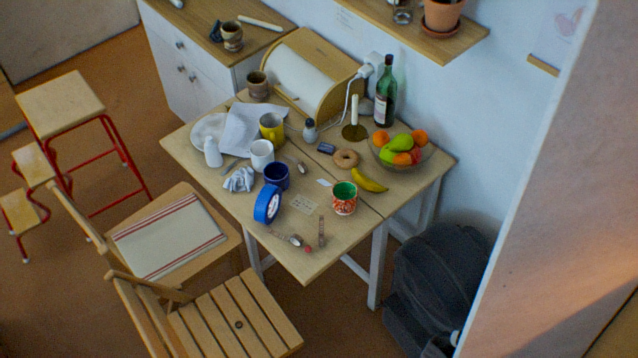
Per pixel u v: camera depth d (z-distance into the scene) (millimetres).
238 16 2368
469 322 1589
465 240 1992
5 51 3296
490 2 1579
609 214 1316
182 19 2398
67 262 2684
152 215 2244
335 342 2409
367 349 2386
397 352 2375
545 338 1854
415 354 2224
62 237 2771
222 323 1986
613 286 1674
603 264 1528
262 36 2314
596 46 875
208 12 2423
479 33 1616
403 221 2593
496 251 1315
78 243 2748
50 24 3386
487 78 1739
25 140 3176
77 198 2916
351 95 2171
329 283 2580
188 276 2103
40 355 2407
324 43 2215
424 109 2046
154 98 3358
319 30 2272
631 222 1381
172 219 2248
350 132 2115
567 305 1684
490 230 2141
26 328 2484
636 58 924
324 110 2112
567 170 1121
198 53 2394
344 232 1856
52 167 2612
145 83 3441
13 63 3368
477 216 2155
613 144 1097
